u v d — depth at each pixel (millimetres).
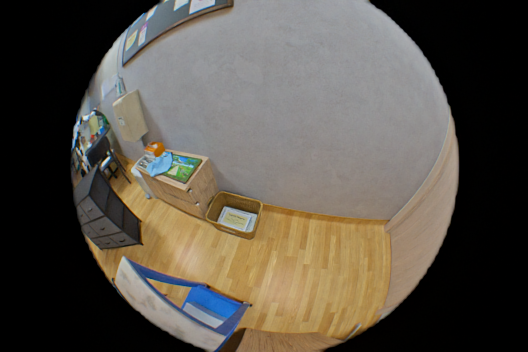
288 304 607
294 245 966
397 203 759
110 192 582
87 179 341
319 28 315
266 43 416
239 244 967
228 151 850
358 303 479
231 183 1054
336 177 771
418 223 525
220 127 748
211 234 1008
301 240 995
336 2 177
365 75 384
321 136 638
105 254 438
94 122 1072
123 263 152
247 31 386
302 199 974
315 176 808
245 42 424
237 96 608
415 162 508
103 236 442
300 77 487
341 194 850
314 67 442
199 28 374
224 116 696
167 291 546
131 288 102
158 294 146
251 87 566
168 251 825
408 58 196
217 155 897
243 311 360
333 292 631
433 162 421
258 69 503
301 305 590
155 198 1169
